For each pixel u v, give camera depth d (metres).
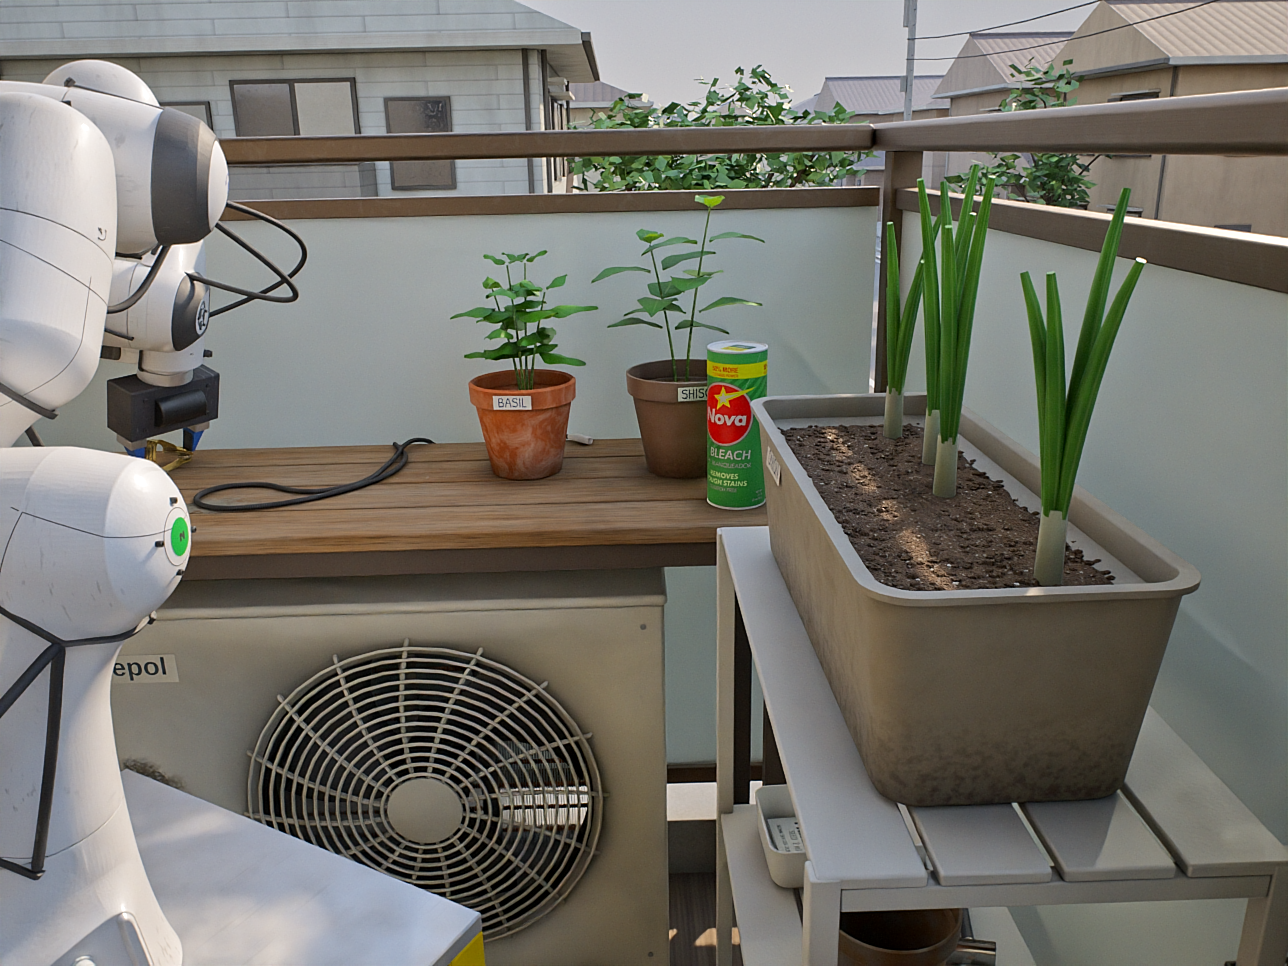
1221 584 0.641
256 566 1.116
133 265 1.131
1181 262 0.659
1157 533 0.717
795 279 1.424
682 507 1.163
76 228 0.655
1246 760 0.620
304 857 0.847
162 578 0.605
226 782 1.254
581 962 1.349
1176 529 0.692
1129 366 0.750
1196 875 0.518
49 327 0.628
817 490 0.729
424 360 1.446
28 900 0.632
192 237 0.803
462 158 1.339
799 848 0.987
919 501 0.706
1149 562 0.559
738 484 1.142
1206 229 0.659
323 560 1.115
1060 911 0.899
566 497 1.205
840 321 1.443
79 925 0.650
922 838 0.545
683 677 1.607
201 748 1.239
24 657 0.585
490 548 1.116
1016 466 0.736
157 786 0.947
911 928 0.848
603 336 1.442
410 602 1.188
